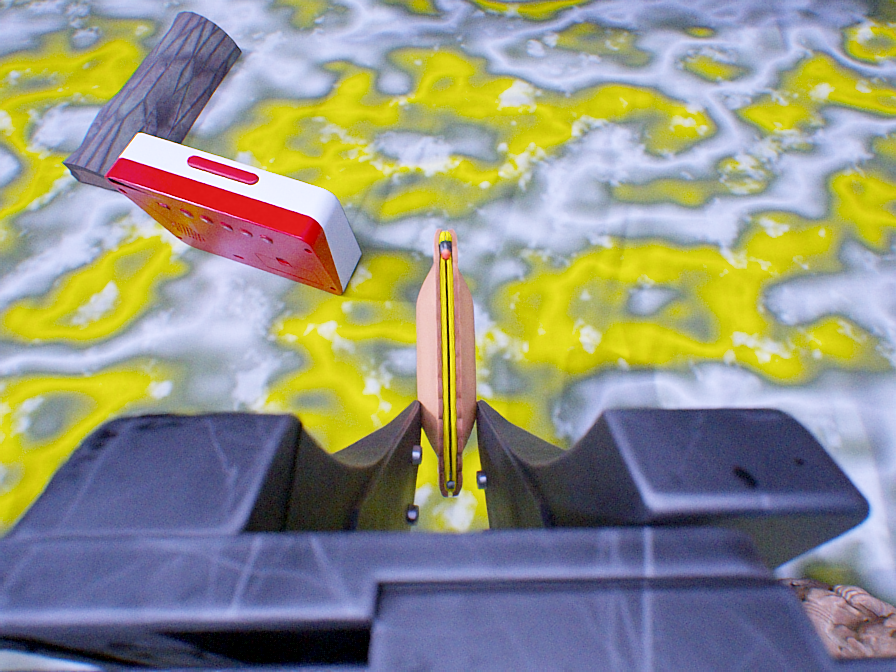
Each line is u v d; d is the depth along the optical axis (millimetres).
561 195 336
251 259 292
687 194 337
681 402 280
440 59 387
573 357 290
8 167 342
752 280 311
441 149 351
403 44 394
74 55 386
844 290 309
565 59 388
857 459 268
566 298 305
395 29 401
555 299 305
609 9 412
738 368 288
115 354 289
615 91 375
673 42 397
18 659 229
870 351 293
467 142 354
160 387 281
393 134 357
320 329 296
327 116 363
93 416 274
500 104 369
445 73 381
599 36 399
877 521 256
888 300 307
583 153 351
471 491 260
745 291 308
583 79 380
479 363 288
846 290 309
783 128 362
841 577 245
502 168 345
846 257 319
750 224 328
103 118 324
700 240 323
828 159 351
